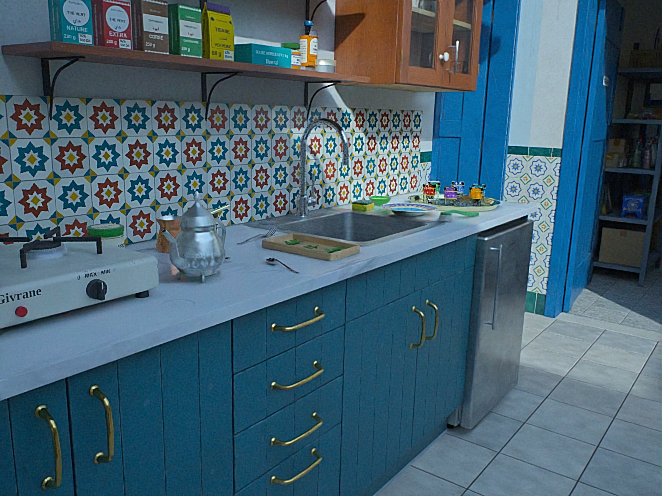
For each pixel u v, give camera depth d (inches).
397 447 78.59
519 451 93.10
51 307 41.37
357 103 98.85
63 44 48.94
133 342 39.95
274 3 79.87
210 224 52.31
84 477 40.34
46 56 54.12
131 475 43.56
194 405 47.59
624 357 131.09
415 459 89.91
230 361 50.18
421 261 75.85
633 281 193.18
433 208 92.29
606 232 192.45
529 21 147.18
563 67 144.25
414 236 75.35
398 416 77.41
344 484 68.84
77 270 43.21
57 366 35.75
